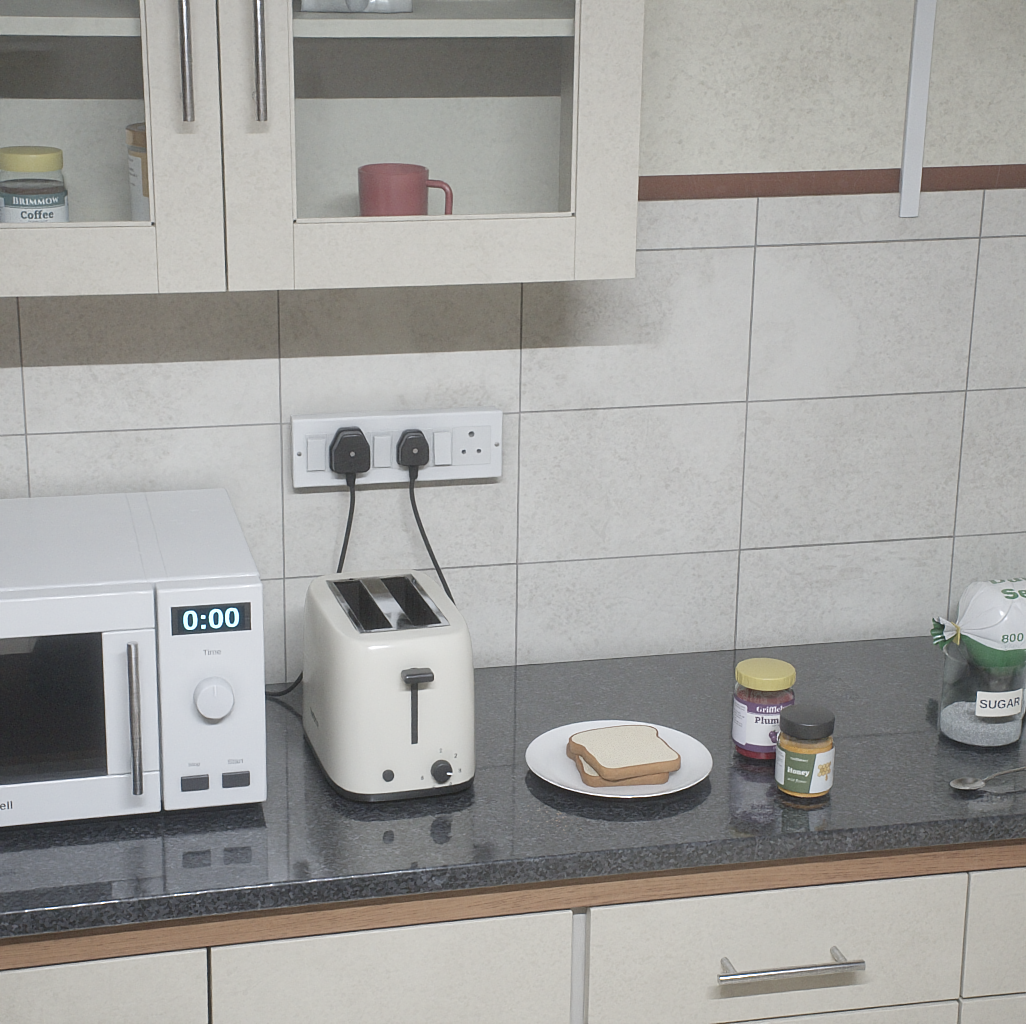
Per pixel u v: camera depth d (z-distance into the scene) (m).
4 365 2.553
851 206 2.742
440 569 2.698
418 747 2.401
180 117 2.241
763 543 2.854
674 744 2.567
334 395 2.657
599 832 2.357
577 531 2.787
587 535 2.792
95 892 2.212
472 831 2.354
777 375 2.787
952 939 2.479
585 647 2.839
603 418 2.749
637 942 2.384
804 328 2.777
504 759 2.537
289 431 2.657
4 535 2.443
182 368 2.603
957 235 2.788
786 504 2.845
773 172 2.713
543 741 2.558
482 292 2.662
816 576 2.887
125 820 2.371
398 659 2.370
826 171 2.729
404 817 2.385
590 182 2.362
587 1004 2.397
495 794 2.445
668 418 2.770
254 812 2.393
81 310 2.555
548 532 2.778
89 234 2.254
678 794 2.453
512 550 2.773
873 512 2.878
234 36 2.230
